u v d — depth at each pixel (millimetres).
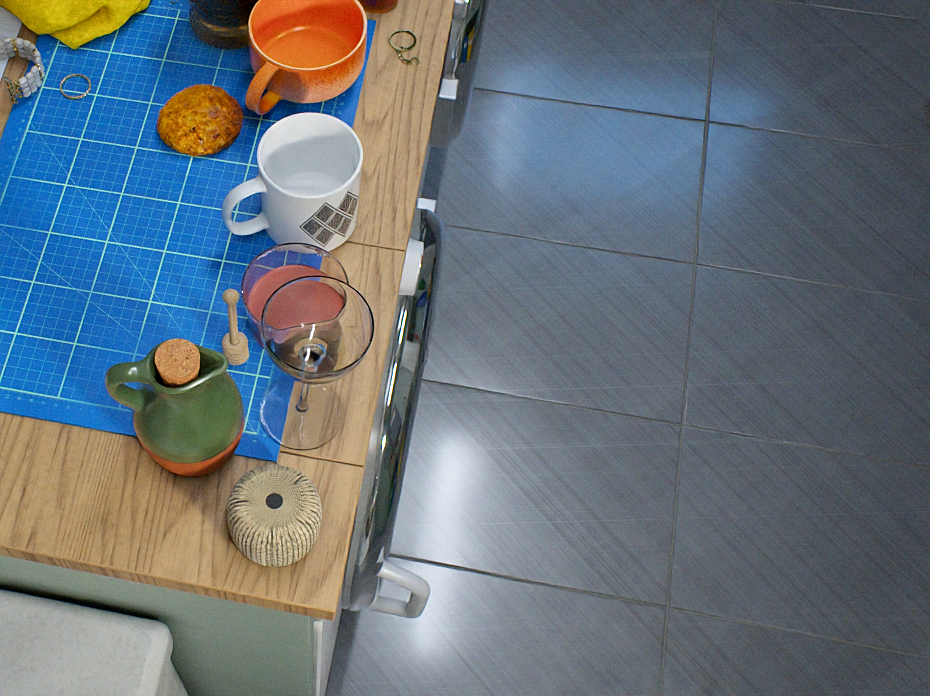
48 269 1093
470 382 2101
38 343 1062
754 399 2066
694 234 2206
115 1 1173
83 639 1093
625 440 2045
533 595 1940
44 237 1108
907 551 1945
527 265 2194
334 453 1010
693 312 2140
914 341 2099
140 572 974
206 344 1055
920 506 1975
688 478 2012
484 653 1904
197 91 1145
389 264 1084
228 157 1136
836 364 2087
